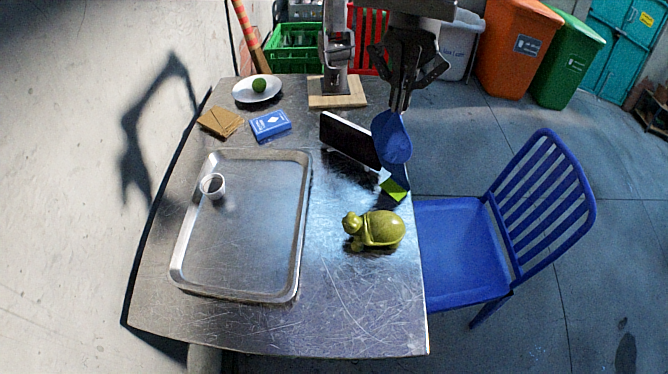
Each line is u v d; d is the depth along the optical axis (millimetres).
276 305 465
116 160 459
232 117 720
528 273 711
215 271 491
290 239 539
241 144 691
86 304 337
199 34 749
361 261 521
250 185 611
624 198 1533
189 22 668
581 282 1158
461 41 1878
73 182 332
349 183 627
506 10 1529
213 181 587
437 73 373
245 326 439
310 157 635
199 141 697
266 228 551
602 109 2360
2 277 163
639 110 2413
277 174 631
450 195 1497
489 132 1835
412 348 425
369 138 591
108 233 433
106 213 429
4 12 124
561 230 616
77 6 248
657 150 2067
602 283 1136
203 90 853
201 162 654
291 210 577
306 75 885
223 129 694
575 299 1103
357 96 798
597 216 1426
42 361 194
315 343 429
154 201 616
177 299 454
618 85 2295
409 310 466
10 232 187
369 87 851
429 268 833
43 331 216
